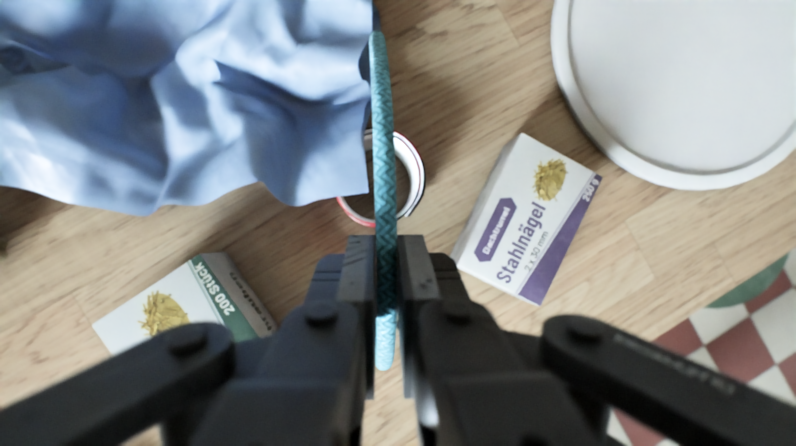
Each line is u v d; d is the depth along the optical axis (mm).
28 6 190
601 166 257
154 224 232
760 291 765
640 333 257
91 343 228
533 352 65
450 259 99
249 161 197
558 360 59
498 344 59
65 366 226
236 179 197
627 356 56
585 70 253
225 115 212
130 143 219
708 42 260
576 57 252
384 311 104
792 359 1259
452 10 250
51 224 227
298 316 65
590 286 255
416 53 248
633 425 1209
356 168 209
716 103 260
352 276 81
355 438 67
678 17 259
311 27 208
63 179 199
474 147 250
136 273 231
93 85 203
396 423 242
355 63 193
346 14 200
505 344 59
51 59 203
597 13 254
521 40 254
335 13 203
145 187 222
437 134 248
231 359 59
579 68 252
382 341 111
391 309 104
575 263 254
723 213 264
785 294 1262
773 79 264
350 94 228
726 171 258
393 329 109
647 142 255
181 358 55
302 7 207
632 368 54
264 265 237
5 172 192
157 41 225
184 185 212
